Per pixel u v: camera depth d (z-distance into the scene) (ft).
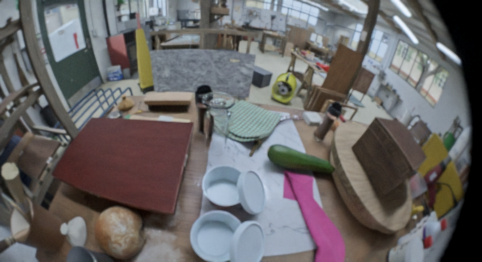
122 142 0.989
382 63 8.634
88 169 0.795
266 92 7.914
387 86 8.410
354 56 3.906
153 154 0.933
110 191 0.716
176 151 0.962
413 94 5.082
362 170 0.812
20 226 0.281
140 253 0.633
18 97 0.573
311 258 0.609
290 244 0.690
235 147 1.236
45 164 1.014
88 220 0.700
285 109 1.721
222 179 0.997
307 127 1.499
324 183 1.000
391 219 0.469
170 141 1.021
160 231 0.749
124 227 0.592
